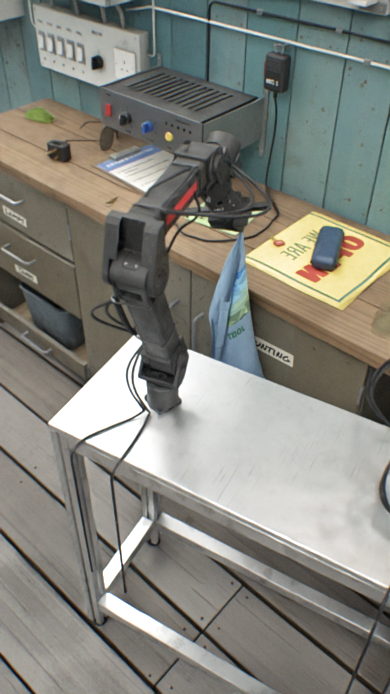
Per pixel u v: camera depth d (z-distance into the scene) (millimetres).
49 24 2010
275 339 1457
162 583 1793
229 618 1718
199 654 1512
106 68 1930
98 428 1183
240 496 1072
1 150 1941
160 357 1137
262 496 1072
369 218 1608
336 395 1409
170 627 1699
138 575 1812
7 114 2153
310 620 1715
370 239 1564
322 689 1584
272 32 1538
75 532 1418
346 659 1638
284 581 1652
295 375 1470
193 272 1542
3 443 2170
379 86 1422
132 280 932
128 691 1578
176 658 1639
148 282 925
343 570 984
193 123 1522
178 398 1225
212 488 1084
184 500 1107
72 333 2298
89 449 1174
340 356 1342
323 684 1593
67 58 2031
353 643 1669
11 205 2003
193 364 1316
